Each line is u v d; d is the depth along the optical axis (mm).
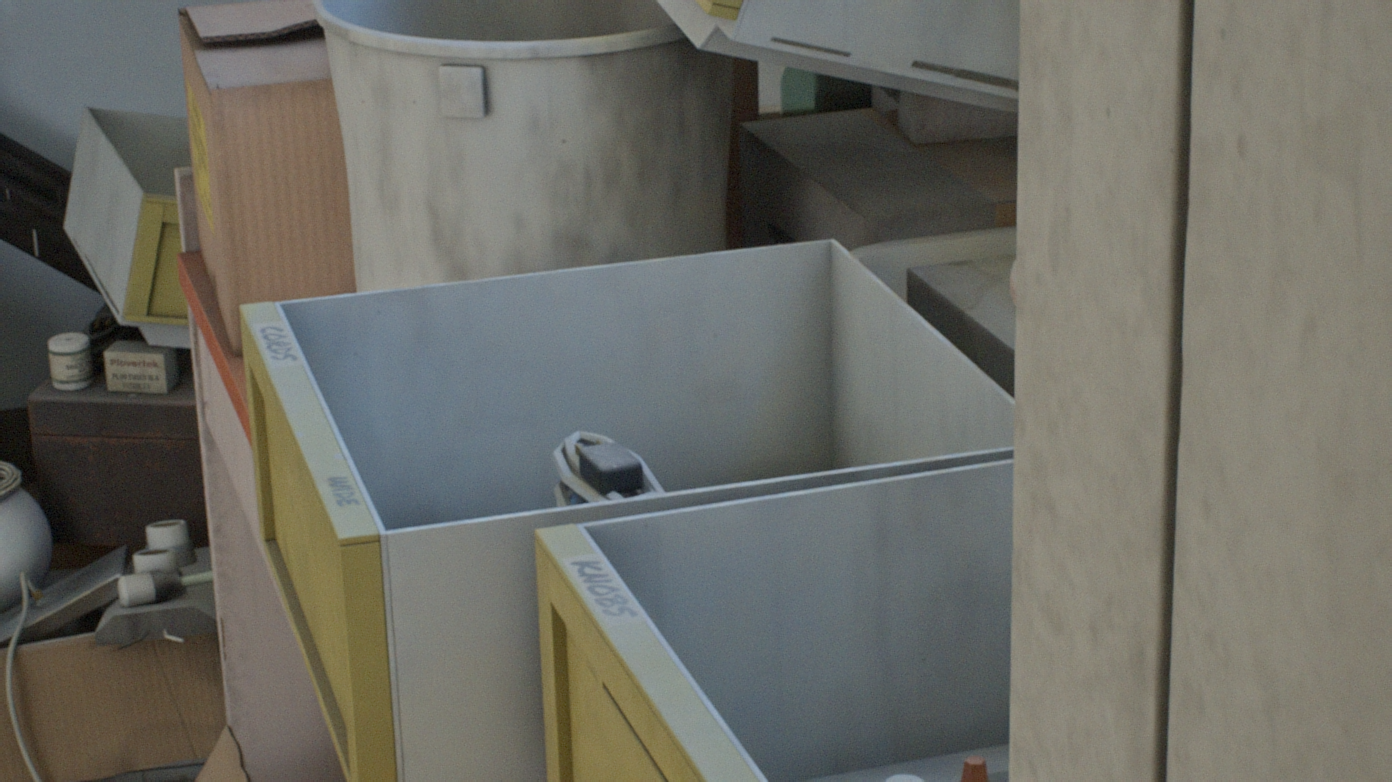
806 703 1266
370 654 1217
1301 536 402
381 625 1214
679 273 1547
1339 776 400
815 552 1241
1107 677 476
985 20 1597
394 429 1532
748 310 1566
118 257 2959
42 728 2727
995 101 1663
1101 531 470
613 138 1638
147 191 3216
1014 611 513
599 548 1208
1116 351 455
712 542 1224
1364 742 391
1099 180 453
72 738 2734
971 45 1602
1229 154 408
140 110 3475
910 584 1262
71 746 2734
